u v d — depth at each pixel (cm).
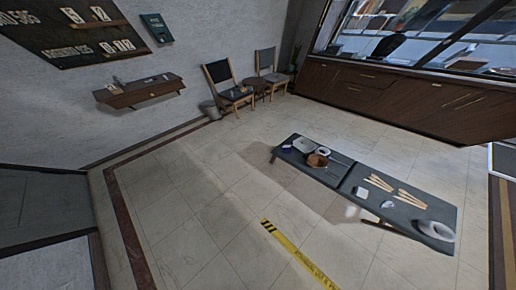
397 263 78.1
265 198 107.8
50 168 110.0
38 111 84.5
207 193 112.9
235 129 170.5
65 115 94.1
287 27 165.3
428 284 71.9
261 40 154.7
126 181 124.5
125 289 75.7
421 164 123.3
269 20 141.7
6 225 68.9
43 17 62.3
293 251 83.9
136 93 94.1
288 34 175.5
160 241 90.8
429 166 121.5
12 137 85.7
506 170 115.1
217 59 137.0
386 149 137.2
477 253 79.6
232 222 96.8
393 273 75.4
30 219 77.1
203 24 106.2
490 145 134.5
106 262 84.3
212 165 132.9
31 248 68.0
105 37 78.6
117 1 72.7
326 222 94.2
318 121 174.4
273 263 80.5
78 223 92.2
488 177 111.8
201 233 92.9
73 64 78.5
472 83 97.6
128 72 98.7
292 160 85.8
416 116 136.3
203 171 128.4
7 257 61.2
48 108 86.3
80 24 67.9
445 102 114.9
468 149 132.7
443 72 105.0
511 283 70.7
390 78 126.6
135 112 124.0
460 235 85.9
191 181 121.5
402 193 68.3
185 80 131.8
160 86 101.0
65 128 99.6
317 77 174.1
